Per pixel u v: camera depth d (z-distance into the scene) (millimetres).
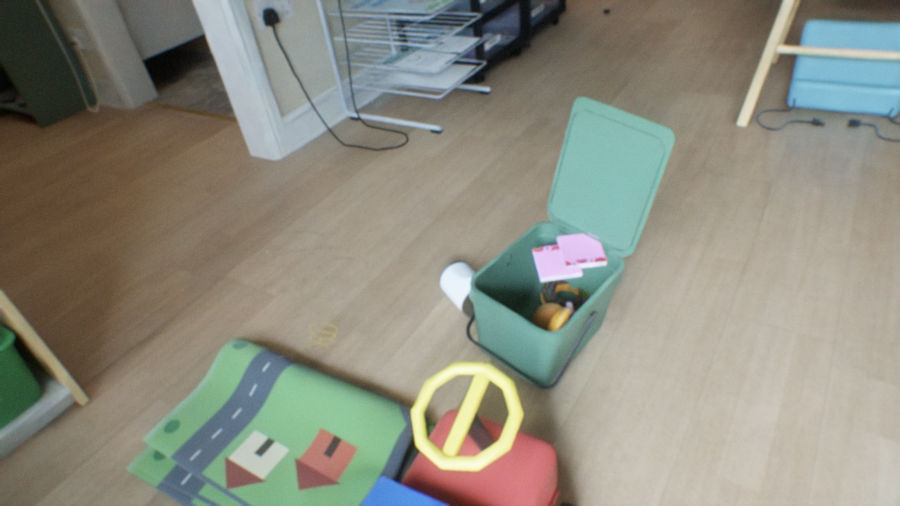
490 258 1436
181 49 3259
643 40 2471
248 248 1608
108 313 1460
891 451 918
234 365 1182
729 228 1408
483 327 1095
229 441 1068
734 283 1259
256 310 1395
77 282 1587
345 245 1559
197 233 1705
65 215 1901
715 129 1795
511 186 1684
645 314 1222
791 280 1243
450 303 1327
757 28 2418
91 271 1620
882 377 1026
